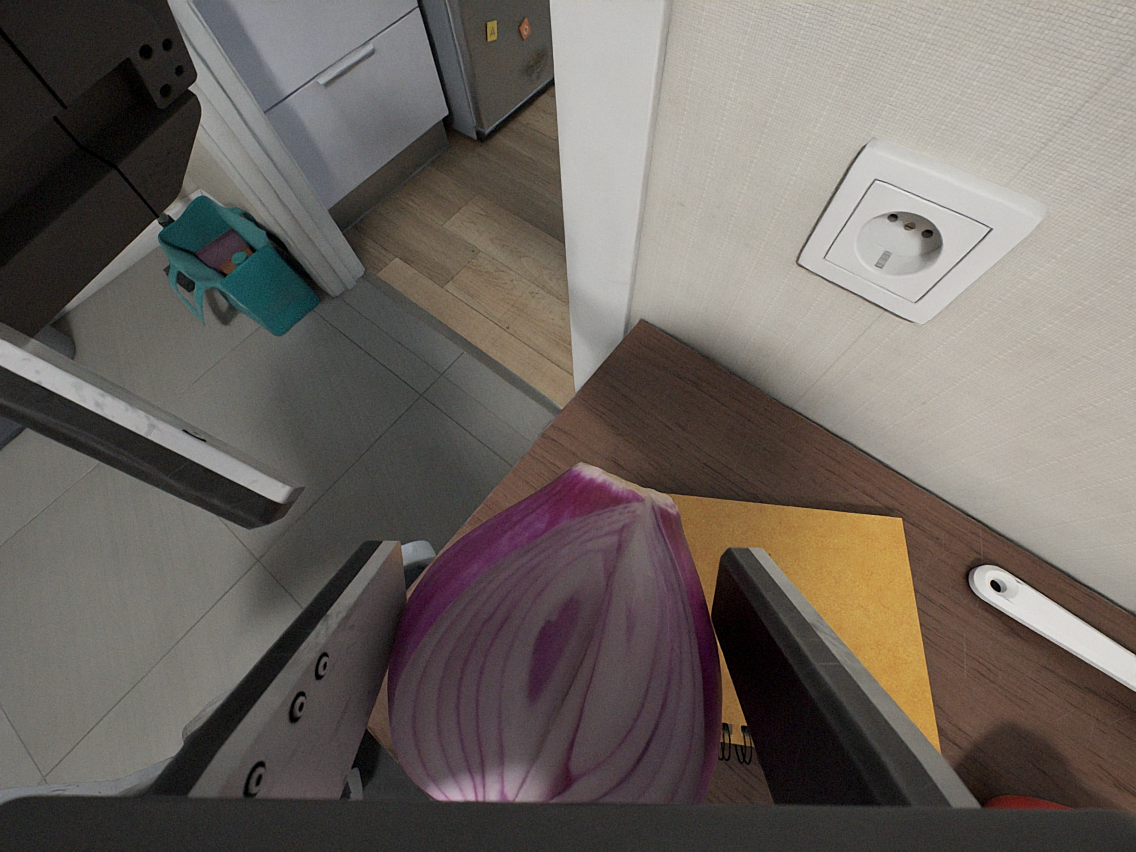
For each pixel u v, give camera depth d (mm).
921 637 310
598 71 282
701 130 280
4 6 60
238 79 1013
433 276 1554
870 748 54
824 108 230
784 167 265
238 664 1122
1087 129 179
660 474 381
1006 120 191
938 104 201
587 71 287
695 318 419
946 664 319
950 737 303
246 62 1117
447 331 1463
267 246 1305
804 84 228
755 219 302
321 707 68
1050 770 294
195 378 1446
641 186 329
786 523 345
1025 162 197
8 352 64
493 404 1359
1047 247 214
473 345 1439
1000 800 271
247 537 1242
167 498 1297
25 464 1360
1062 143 186
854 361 339
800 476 374
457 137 1817
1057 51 169
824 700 62
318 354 1457
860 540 337
